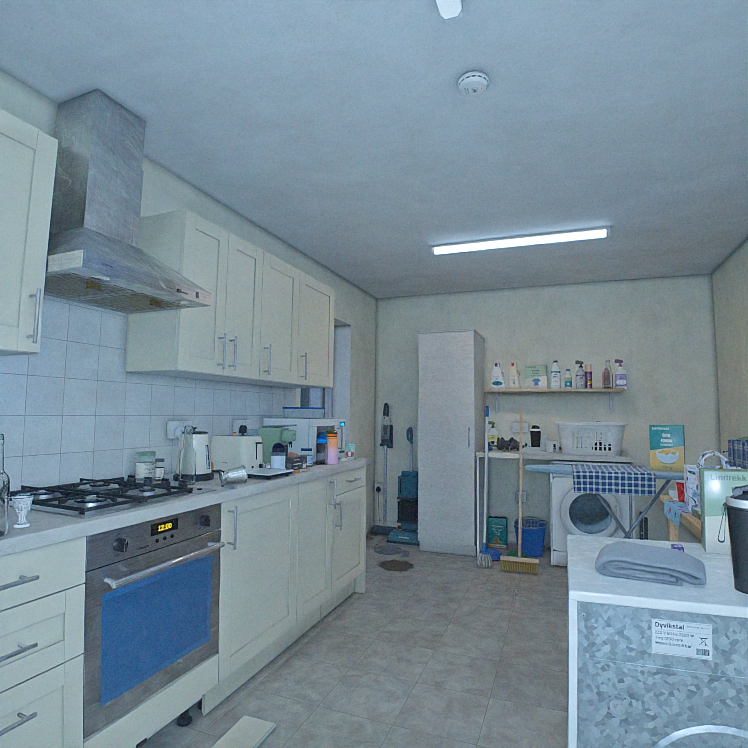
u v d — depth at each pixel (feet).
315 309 10.562
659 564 3.429
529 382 14.359
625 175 7.870
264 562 7.099
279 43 5.093
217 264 7.532
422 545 13.942
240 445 7.810
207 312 7.300
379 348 16.771
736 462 8.085
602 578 3.554
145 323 6.963
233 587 6.407
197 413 8.461
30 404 5.707
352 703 6.444
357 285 15.191
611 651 3.192
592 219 9.735
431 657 7.738
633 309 13.954
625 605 3.182
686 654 3.020
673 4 4.428
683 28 4.718
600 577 3.577
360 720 6.069
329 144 7.122
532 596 10.391
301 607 8.019
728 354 12.078
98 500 4.895
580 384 13.879
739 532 3.199
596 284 14.383
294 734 5.764
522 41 5.014
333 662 7.549
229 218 9.424
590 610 3.265
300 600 7.995
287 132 6.808
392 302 16.738
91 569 4.417
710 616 3.002
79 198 5.675
